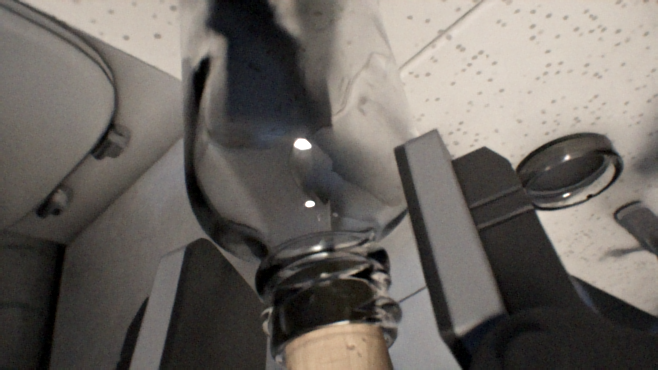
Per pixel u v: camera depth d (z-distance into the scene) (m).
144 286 0.750
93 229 0.921
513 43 0.176
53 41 0.646
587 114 0.207
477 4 0.164
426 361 0.647
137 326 0.095
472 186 0.081
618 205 0.259
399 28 0.165
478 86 0.188
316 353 0.079
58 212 0.875
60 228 0.964
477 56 0.178
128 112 0.794
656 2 0.173
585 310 0.060
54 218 0.942
